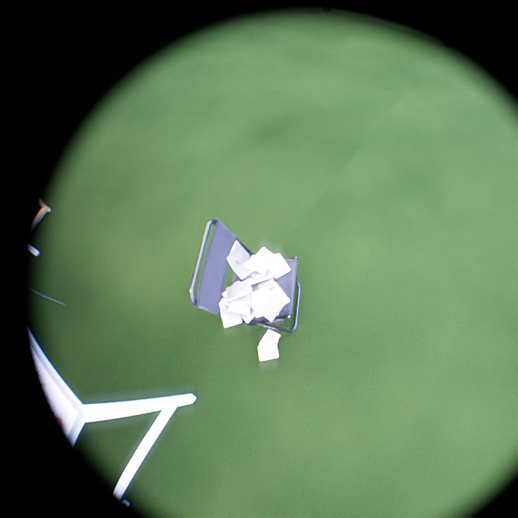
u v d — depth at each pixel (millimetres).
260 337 1328
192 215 1597
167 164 1761
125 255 1500
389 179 1696
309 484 1090
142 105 2056
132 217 1600
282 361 1286
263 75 2159
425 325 1349
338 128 1876
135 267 1471
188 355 1295
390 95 2048
